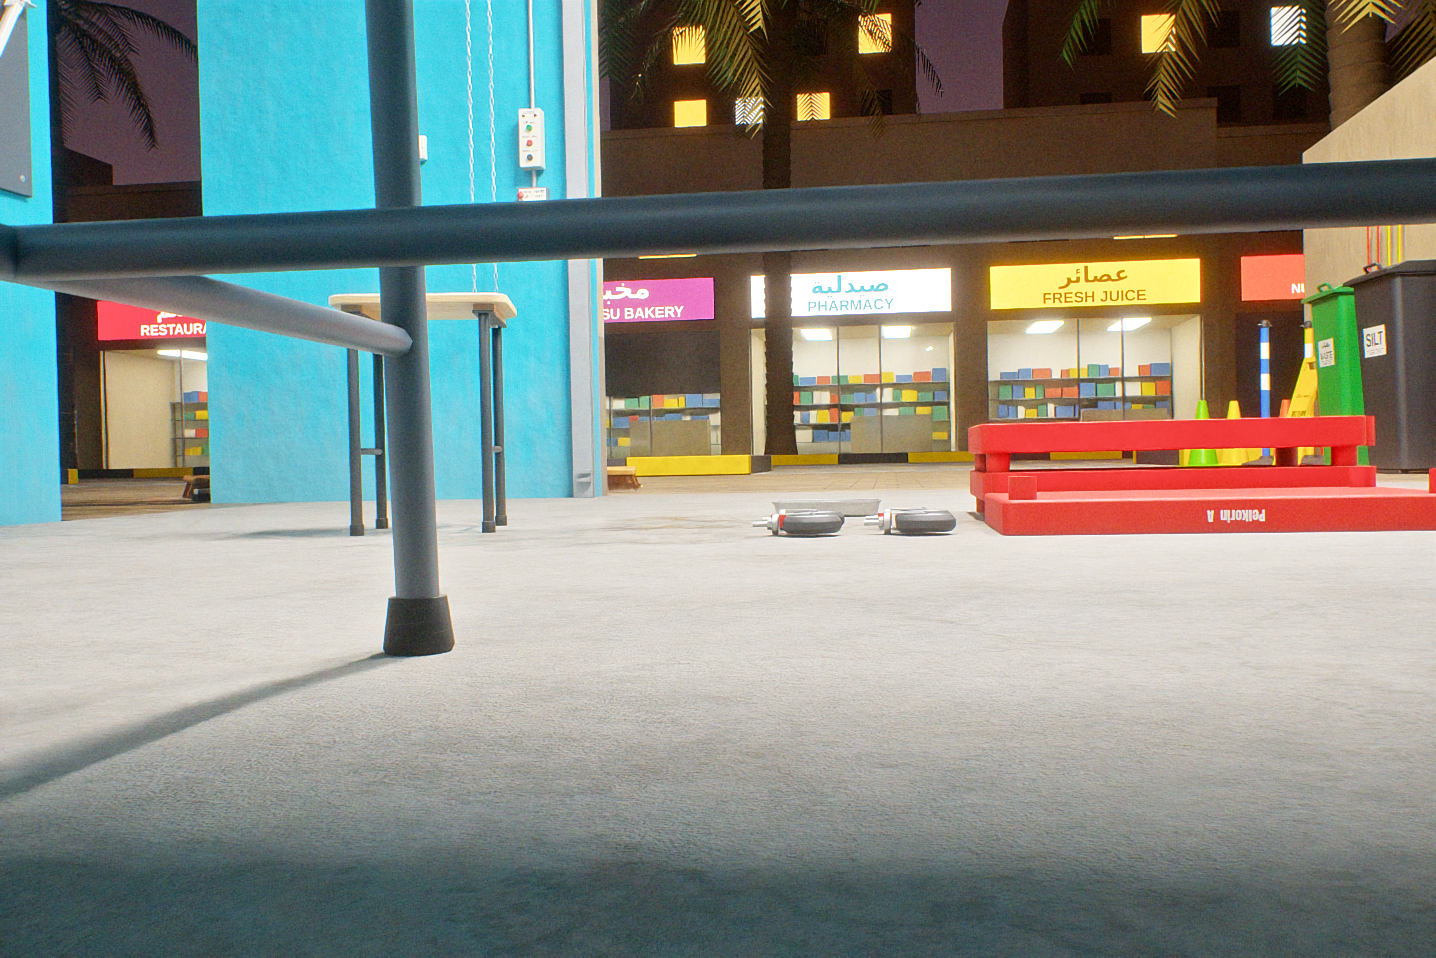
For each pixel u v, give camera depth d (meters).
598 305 4.809
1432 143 6.938
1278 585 1.257
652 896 0.401
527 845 0.457
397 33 0.838
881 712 0.679
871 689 0.746
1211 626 0.979
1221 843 0.443
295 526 2.899
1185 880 0.406
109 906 0.402
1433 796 0.496
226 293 0.635
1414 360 5.616
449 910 0.392
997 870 0.419
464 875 0.425
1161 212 0.430
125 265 0.480
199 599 1.334
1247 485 2.456
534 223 0.456
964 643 0.918
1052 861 0.427
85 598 1.369
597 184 4.829
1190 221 0.430
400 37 0.840
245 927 0.381
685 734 0.635
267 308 0.675
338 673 0.842
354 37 4.792
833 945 0.358
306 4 4.814
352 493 2.457
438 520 3.054
